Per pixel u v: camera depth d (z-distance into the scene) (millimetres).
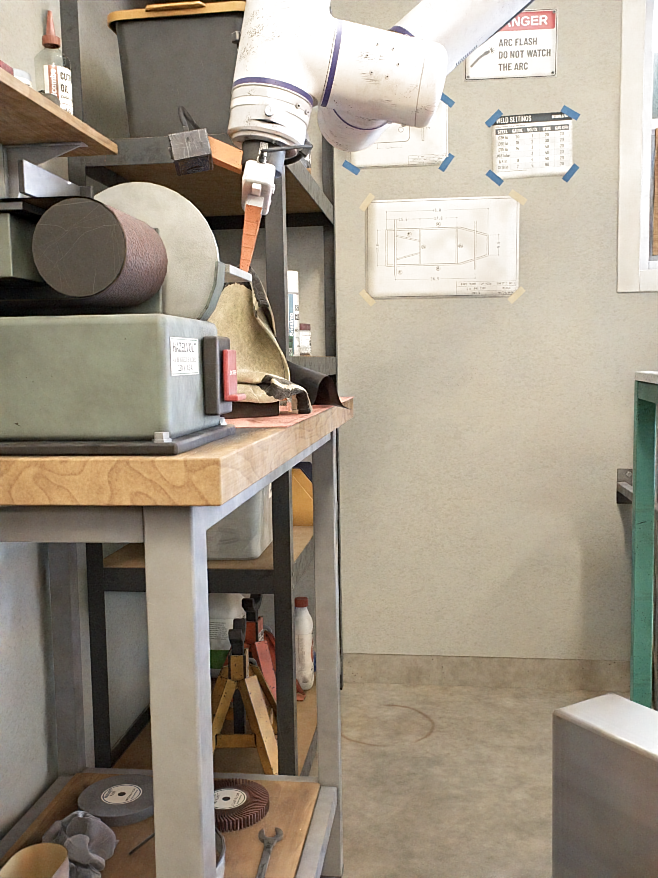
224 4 1644
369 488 2542
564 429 2456
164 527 667
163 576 671
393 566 2556
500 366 2461
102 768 1686
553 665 2520
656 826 299
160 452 652
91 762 1875
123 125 2083
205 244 791
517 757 2101
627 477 2440
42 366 672
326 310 2476
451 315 2464
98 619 1758
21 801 1566
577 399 2443
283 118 1019
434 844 1734
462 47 1200
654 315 2395
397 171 2444
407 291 2471
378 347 2499
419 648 2570
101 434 672
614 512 2461
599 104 2360
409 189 2445
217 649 2367
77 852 1313
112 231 665
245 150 1044
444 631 2556
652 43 2367
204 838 695
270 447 816
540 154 2389
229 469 658
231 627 2361
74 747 1655
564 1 2346
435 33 1176
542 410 2458
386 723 2307
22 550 1570
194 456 644
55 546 1620
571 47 2355
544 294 2426
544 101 2377
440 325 2471
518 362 2453
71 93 1534
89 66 1885
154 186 793
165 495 639
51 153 1510
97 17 1932
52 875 1244
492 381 2468
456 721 2313
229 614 2358
